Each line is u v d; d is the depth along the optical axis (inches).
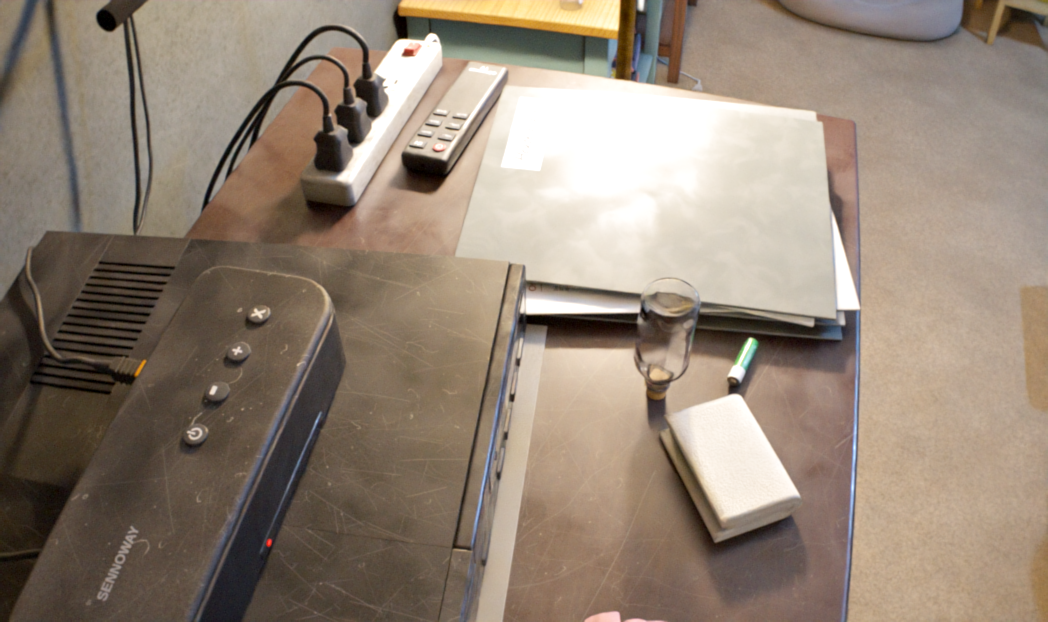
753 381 26.10
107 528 16.66
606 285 27.45
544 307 27.33
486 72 35.81
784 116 32.47
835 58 113.85
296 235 30.60
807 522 22.87
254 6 44.69
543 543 22.65
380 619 18.05
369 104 33.00
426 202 31.65
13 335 23.49
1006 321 81.45
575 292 27.64
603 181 30.07
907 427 73.27
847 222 30.87
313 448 20.97
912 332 80.60
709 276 27.58
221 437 18.20
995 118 105.53
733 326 27.43
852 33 118.89
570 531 22.88
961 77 112.06
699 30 117.96
